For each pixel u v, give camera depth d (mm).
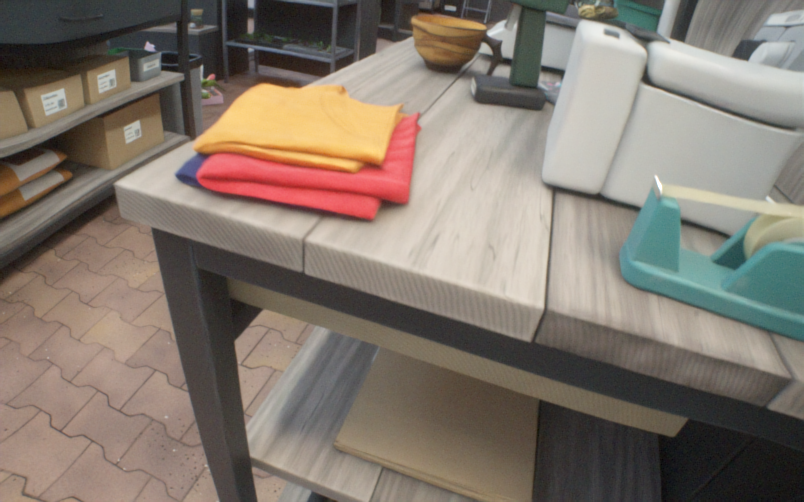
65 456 1004
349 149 351
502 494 571
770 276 260
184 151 385
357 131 408
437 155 443
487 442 631
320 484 581
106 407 1146
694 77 319
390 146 425
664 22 811
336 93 491
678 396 290
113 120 1806
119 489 969
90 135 1812
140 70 1888
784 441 282
